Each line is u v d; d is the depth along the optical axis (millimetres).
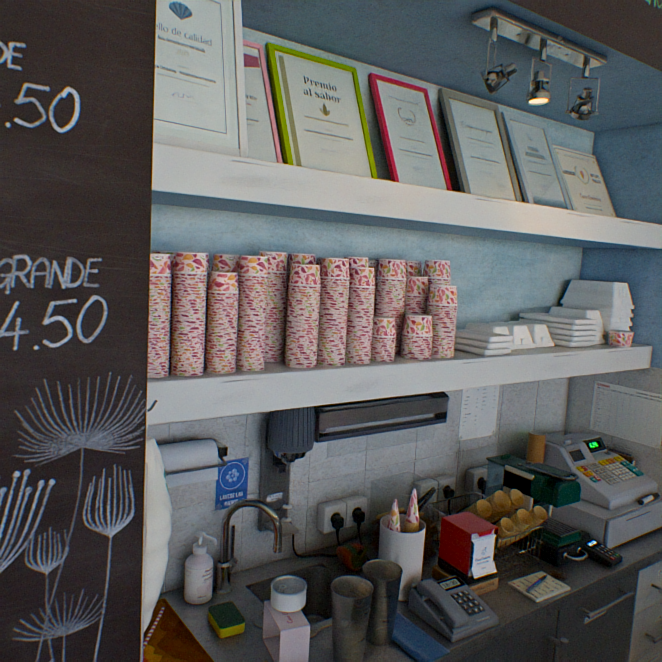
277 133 1703
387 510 2128
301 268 1451
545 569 1915
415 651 1449
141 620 1025
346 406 1888
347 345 1579
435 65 1825
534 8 1410
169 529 1063
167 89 1213
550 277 2522
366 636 1505
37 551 912
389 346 1632
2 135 820
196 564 1606
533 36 1488
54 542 925
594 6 1541
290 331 1471
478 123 2098
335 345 1520
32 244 858
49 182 861
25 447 885
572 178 2383
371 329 1590
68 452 921
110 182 909
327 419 1799
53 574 930
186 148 1205
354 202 1461
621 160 2484
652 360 2400
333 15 1495
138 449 984
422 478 2212
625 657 2100
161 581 1061
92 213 899
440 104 2047
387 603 1468
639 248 2406
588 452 2342
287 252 1769
